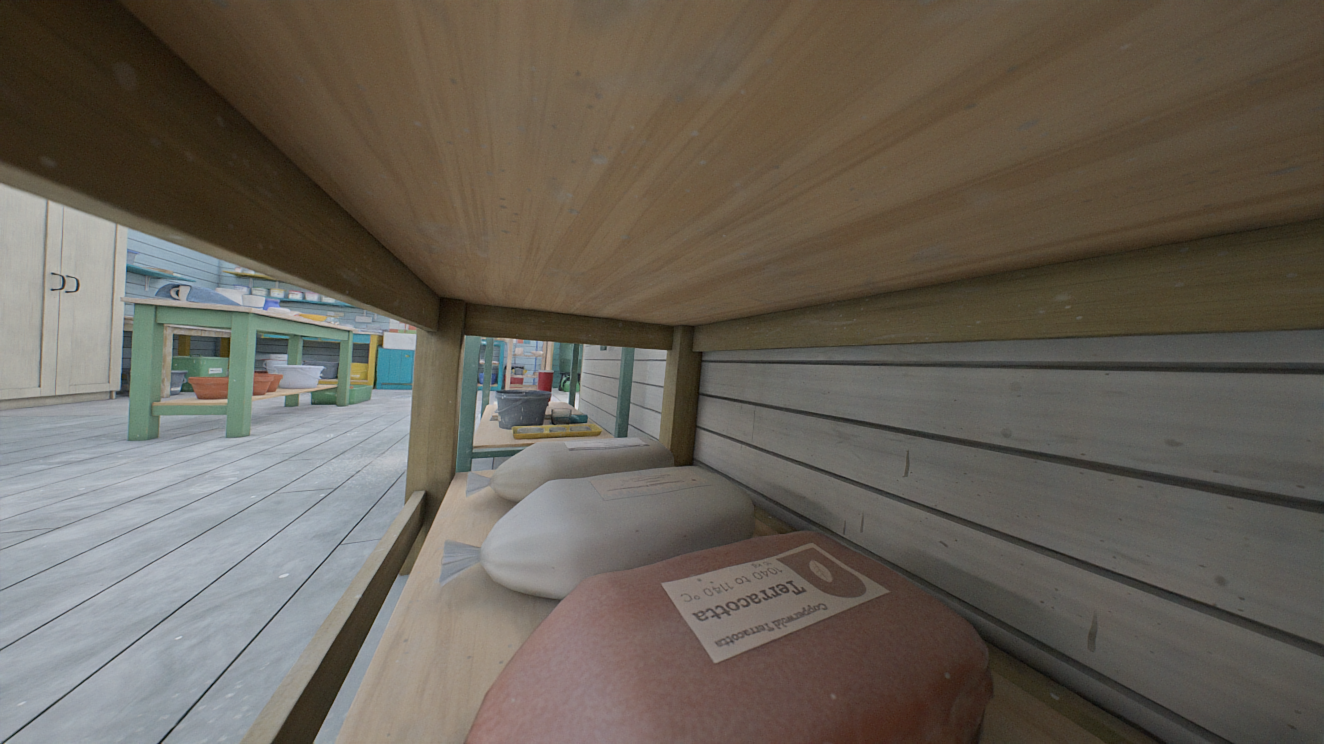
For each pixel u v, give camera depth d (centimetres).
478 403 308.6
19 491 90.6
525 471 54.7
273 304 203.7
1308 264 20.6
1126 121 13.9
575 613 22.4
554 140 16.9
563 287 50.5
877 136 15.5
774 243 29.0
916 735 17.6
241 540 73.1
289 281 22.5
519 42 11.8
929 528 40.8
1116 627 28.2
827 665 18.7
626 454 61.6
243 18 11.4
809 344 54.4
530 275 44.3
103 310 225.3
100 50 10.6
